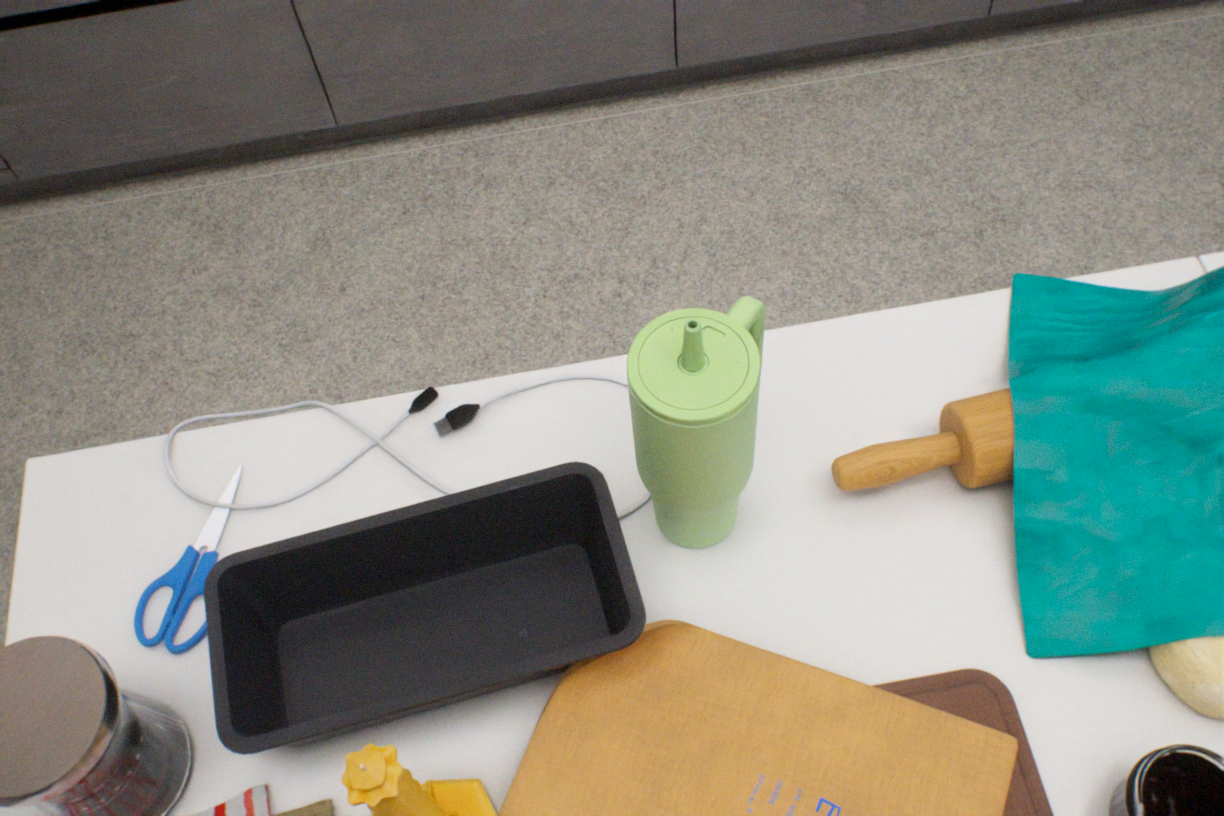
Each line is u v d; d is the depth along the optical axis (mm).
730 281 1955
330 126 2106
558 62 2061
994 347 856
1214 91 2086
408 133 2188
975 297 880
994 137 2071
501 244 2035
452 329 1950
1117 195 1983
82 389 1948
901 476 772
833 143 2094
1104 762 700
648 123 2155
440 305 1978
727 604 771
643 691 736
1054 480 750
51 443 1898
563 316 1945
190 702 766
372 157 2166
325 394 1904
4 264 2104
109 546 831
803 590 772
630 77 2156
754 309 681
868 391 846
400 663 768
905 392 843
